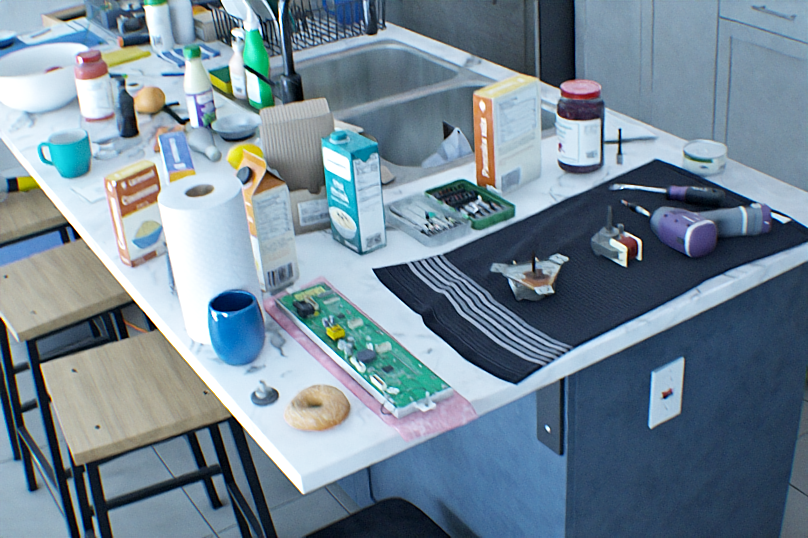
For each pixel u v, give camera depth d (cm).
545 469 182.2
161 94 254.9
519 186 206.0
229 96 262.1
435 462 221.3
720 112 377.0
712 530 211.1
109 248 195.6
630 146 220.2
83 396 200.8
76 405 198.3
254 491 207.4
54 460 238.7
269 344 163.9
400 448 144.2
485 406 150.1
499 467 198.1
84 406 197.9
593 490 182.8
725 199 195.7
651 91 405.1
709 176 205.5
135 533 261.9
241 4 287.0
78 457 186.0
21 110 267.4
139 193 184.4
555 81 439.9
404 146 256.7
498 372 152.7
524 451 188.3
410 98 253.2
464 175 212.7
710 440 197.3
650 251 180.5
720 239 182.5
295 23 281.3
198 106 236.0
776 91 352.4
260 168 169.8
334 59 284.3
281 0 226.9
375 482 253.7
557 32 430.6
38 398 232.2
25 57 273.8
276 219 173.3
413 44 288.8
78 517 268.0
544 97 247.6
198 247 156.3
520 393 153.0
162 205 155.5
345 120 245.4
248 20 244.1
